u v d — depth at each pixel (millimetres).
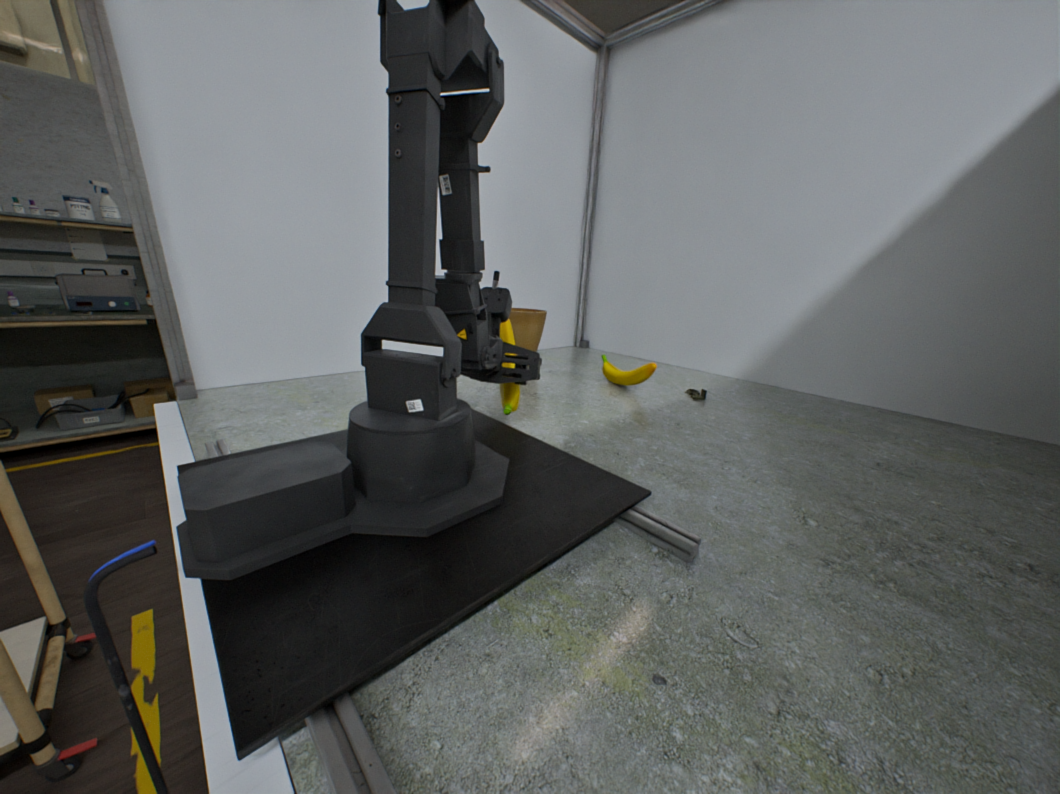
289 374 873
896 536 432
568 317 1466
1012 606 343
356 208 880
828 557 391
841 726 240
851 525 448
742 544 403
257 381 835
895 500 508
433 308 380
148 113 637
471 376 618
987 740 238
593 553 377
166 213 679
